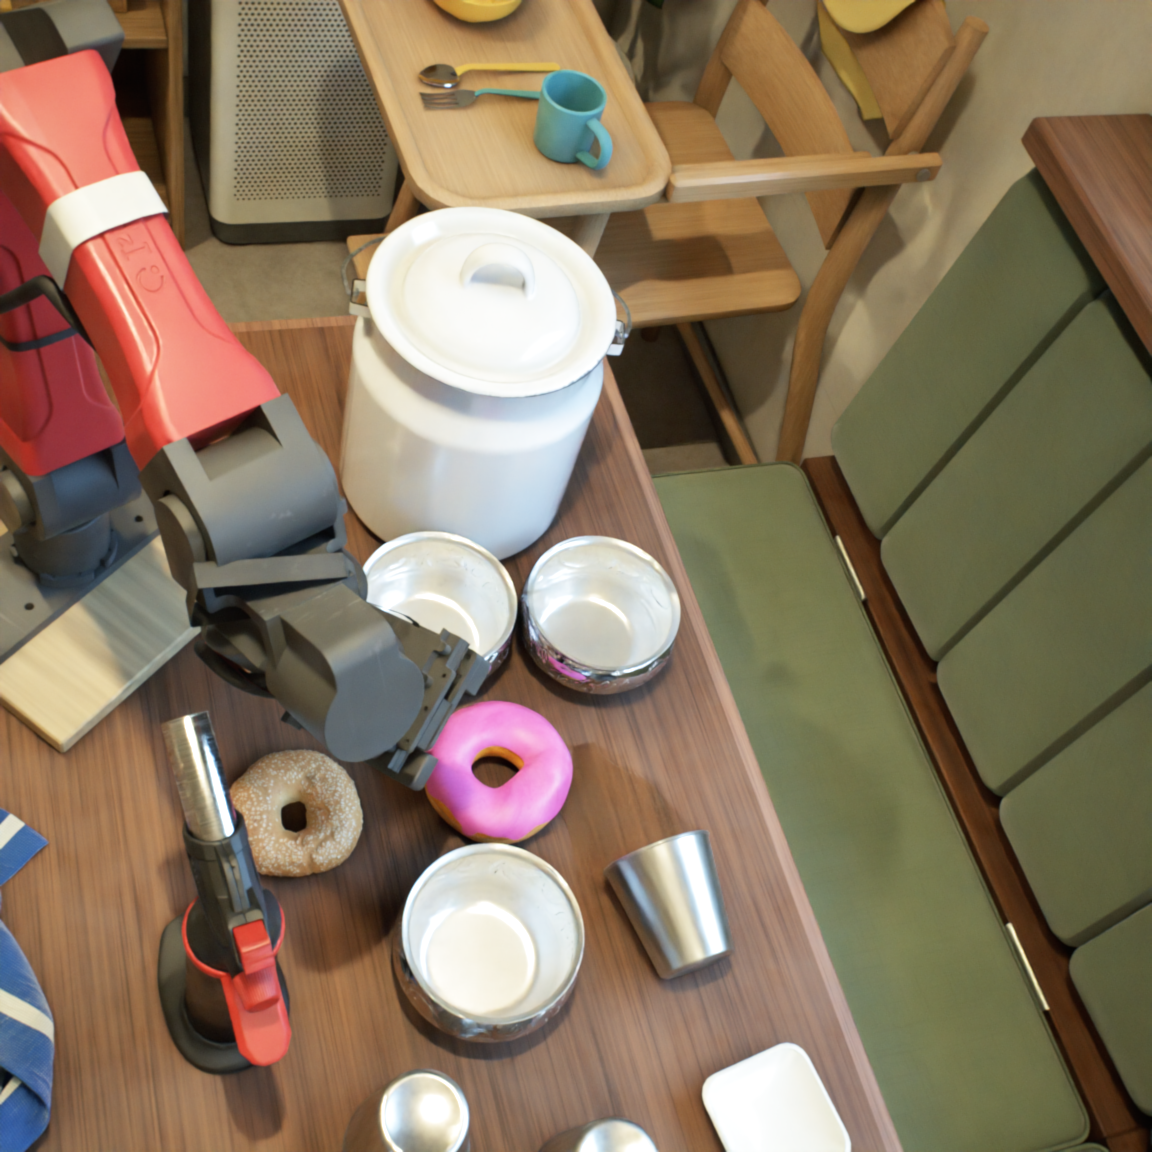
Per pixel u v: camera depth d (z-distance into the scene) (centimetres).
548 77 136.5
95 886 93.0
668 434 222.0
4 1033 84.7
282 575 69.2
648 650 110.4
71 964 90.2
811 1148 92.6
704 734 108.6
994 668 138.3
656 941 94.7
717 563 153.4
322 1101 88.9
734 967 99.1
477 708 101.8
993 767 139.5
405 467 102.5
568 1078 92.7
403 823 99.7
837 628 152.2
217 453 68.6
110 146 68.2
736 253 169.3
